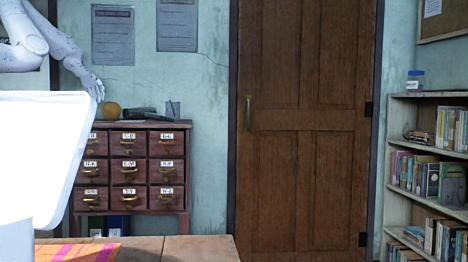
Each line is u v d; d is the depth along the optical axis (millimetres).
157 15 2120
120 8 2094
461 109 1828
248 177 2245
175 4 2123
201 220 2246
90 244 934
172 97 2167
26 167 608
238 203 2252
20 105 672
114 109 1995
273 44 2198
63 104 618
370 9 2236
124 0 2095
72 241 962
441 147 1801
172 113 2125
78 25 2081
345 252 2350
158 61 2142
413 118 2267
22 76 5043
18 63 1336
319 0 2211
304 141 2262
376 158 2317
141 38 2122
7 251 472
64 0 2063
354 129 2290
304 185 2285
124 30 2106
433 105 2113
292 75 2225
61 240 967
